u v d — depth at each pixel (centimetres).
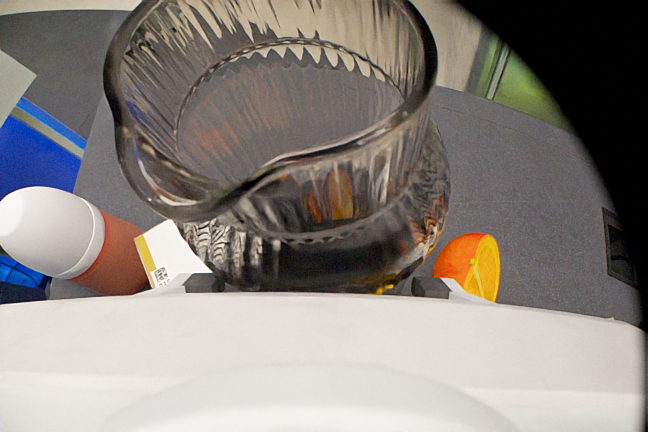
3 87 67.6
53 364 6.7
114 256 29.6
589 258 20.8
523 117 22.0
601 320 5.6
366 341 6.0
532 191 22.9
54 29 170.5
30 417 5.8
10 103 72.3
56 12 171.3
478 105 23.9
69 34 165.6
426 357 5.4
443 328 6.1
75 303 9.2
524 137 22.4
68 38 165.7
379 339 6.0
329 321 6.8
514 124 22.6
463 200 25.8
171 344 6.7
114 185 37.3
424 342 5.8
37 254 24.2
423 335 6.0
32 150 114.1
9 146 105.9
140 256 29.7
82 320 8.2
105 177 37.7
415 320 6.4
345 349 5.9
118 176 37.2
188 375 5.8
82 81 160.3
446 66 91.6
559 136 20.5
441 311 6.7
